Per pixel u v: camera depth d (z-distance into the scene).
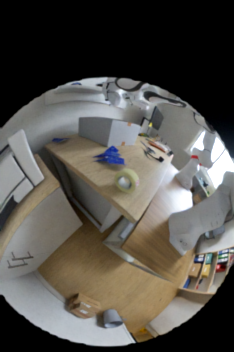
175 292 0.531
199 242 1.011
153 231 0.231
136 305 0.486
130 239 0.210
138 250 0.201
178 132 0.478
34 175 0.147
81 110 0.186
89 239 0.800
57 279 0.538
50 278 0.517
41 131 0.166
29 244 0.235
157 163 0.311
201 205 0.121
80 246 0.754
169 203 0.299
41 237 0.306
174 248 0.219
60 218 0.365
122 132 0.227
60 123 0.207
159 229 0.238
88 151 0.241
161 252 0.207
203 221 0.107
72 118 0.222
